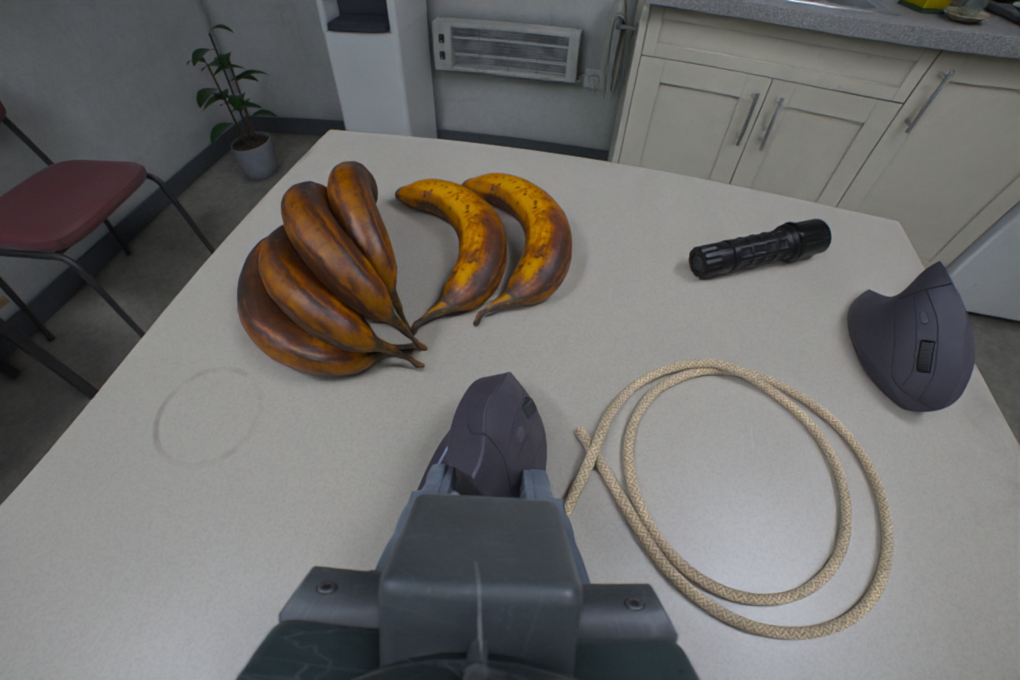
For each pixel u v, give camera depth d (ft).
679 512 0.796
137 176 4.105
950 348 0.828
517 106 6.484
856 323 1.030
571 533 0.481
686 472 0.843
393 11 4.727
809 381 0.975
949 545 0.748
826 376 0.984
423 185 1.239
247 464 0.829
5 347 4.496
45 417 4.093
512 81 6.191
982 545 0.747
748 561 0.740
